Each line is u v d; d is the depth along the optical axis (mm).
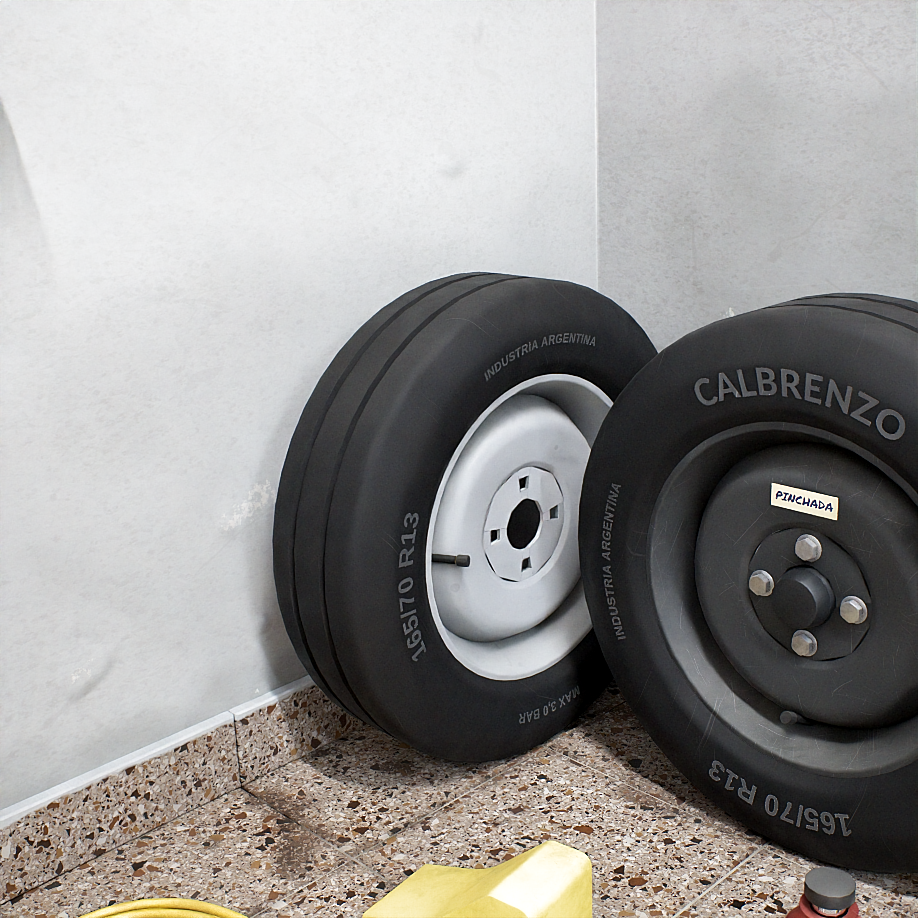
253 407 1368
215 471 1348
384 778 1445
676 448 1245
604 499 1322
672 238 1629
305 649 1334
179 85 1232
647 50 1587
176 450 1309
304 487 1273
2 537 1191
